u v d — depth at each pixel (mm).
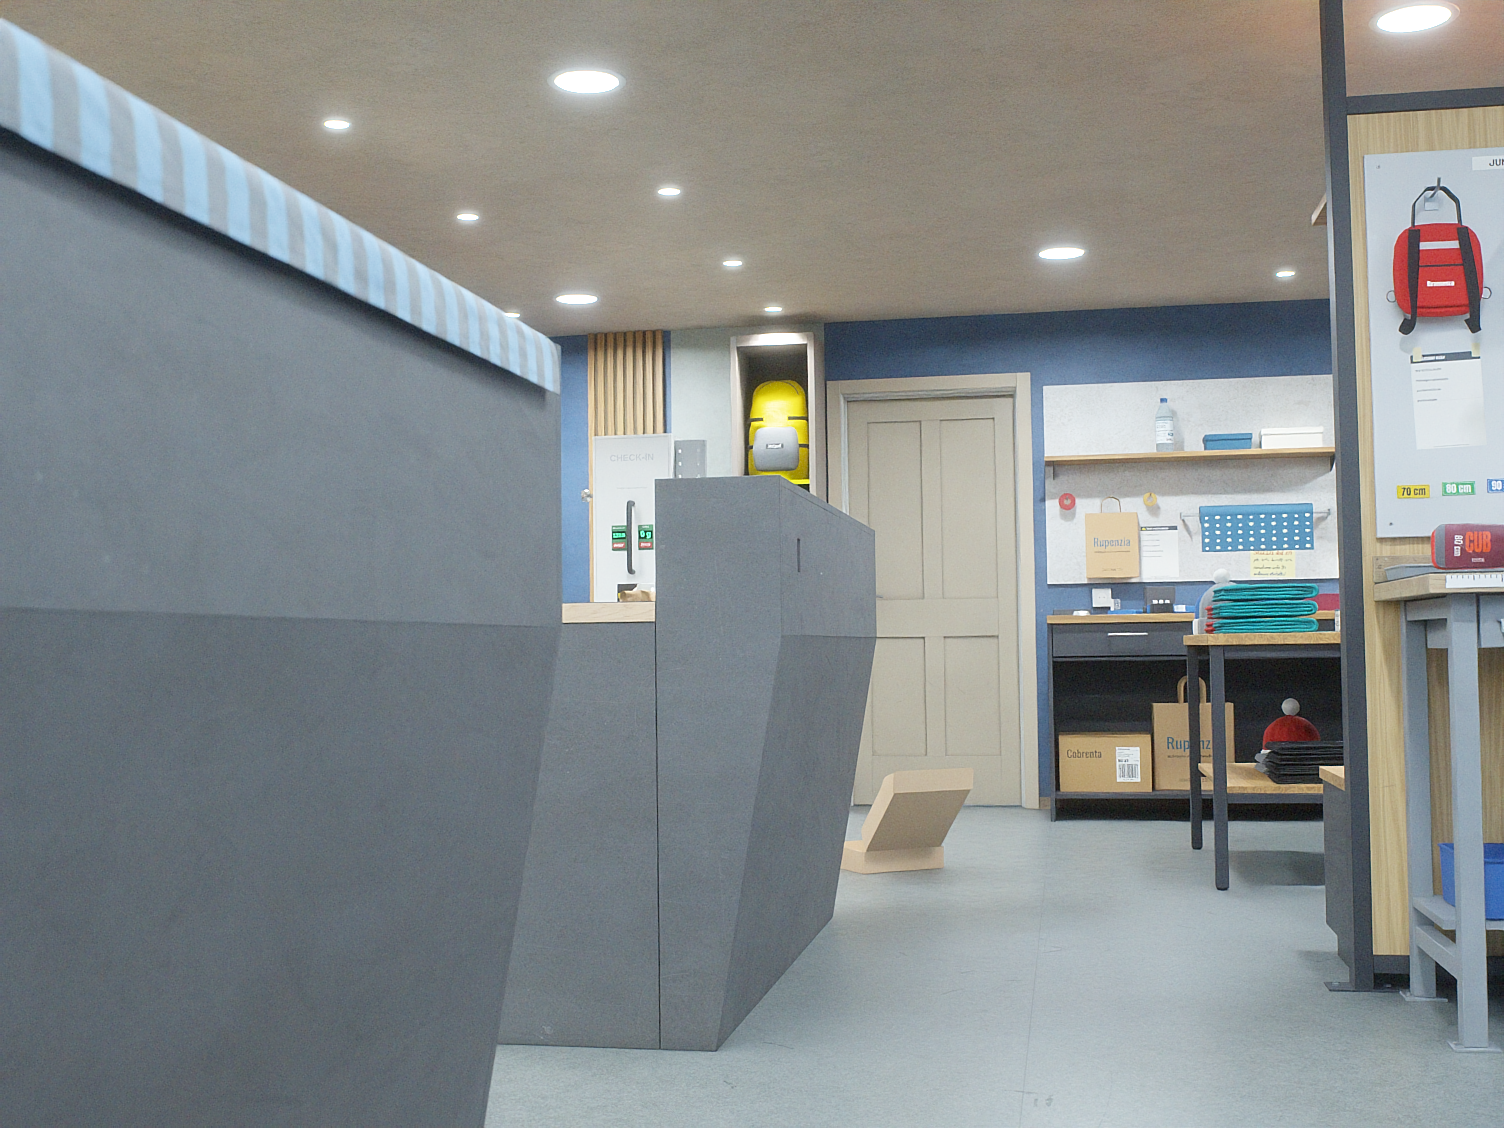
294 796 1221
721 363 8163
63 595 905
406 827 1446
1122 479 7755
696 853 3193
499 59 4412
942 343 7962
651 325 8086
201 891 1104
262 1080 1238
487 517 1577
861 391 8012
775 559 3189
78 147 905
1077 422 7805
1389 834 3628
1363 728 3637
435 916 1551
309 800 1247
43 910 928
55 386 902
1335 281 3689
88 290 934
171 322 1022
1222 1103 2757
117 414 961
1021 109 4885
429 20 4129
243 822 1148
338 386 1258
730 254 6648
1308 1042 3166
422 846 1491
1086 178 5620
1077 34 4284
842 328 8056
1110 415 7778
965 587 8012
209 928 1122
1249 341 7692
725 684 3197
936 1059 3087
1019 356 7890
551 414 1781
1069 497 7738
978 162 5420
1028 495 7840
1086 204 5954
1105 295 7521
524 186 5629
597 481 6519
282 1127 1286
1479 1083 2846
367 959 1404
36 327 886
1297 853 5992
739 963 3280
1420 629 3550
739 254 6650
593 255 6632
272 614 1145
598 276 7007
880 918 4706
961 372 7938
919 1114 2724
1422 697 3544
